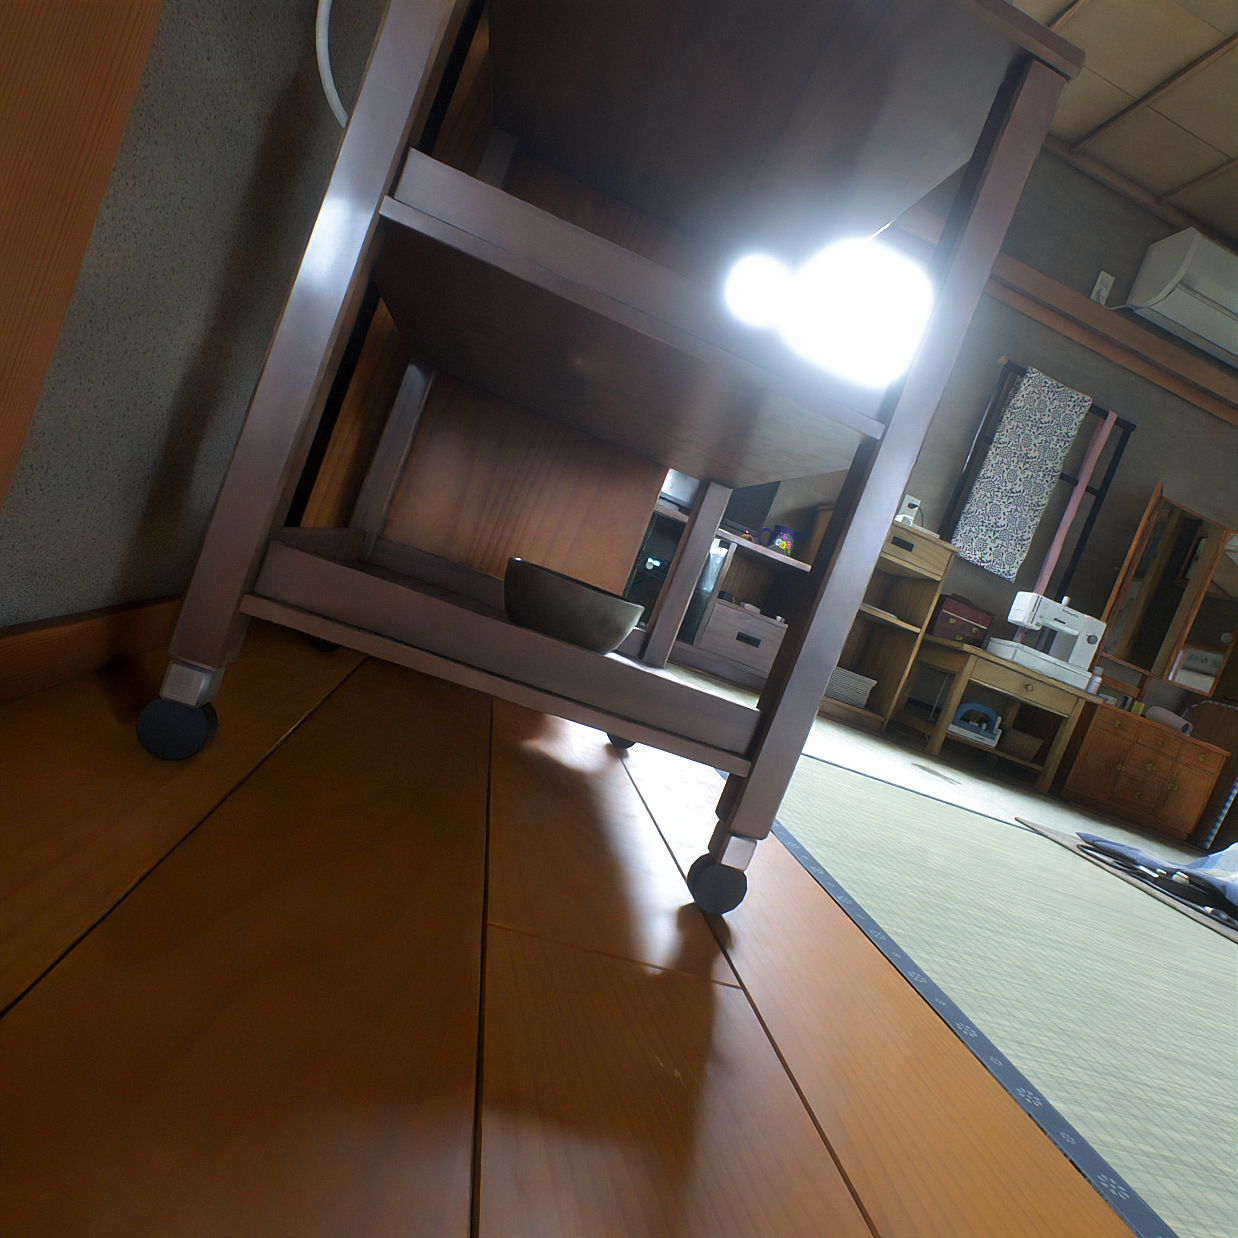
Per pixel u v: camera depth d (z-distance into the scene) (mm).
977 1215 313
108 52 328
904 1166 326
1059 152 2920
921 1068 416
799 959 502
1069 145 2917
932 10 471
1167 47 2394
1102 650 3123
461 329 611
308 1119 238
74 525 462
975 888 891
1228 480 3295
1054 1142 394
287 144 557
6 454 356
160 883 327
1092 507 3107
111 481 486
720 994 416
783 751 507
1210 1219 378
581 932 428
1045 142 2898
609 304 450
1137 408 3164
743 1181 282
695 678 2159
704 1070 341
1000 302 2985
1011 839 1375
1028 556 3159
